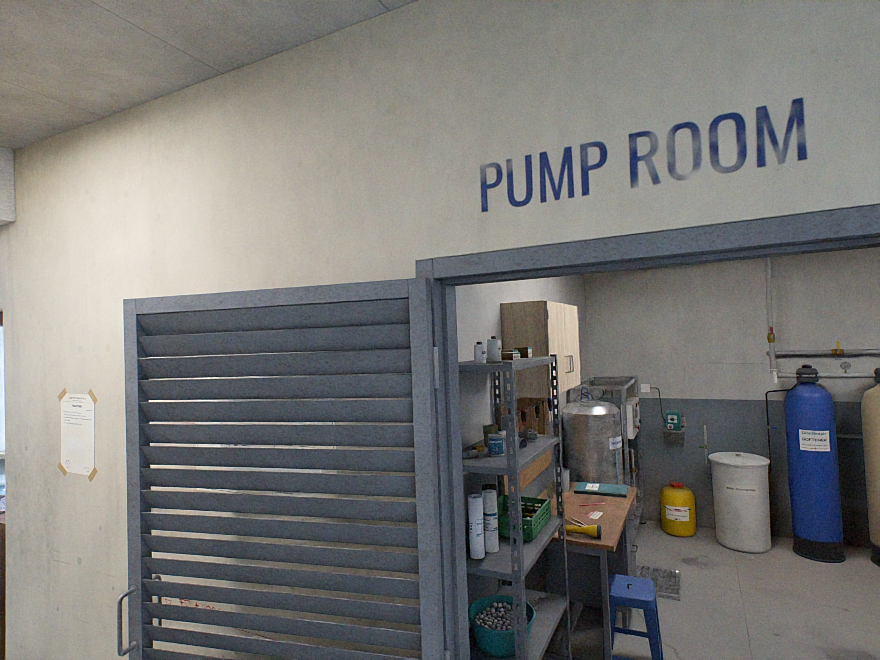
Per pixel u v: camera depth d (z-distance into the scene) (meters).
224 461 1.368
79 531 1.910
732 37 0.971
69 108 1.782
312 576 1.279
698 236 0.991
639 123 1.043
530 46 1.146
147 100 1.740
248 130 1.535
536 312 2.871
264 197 1.506
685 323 4.851
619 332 5.116
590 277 5.244
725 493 4.288
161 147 1.713
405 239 1.290
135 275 1.773
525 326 2.899
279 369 1.327
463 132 1.219
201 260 1.626
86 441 1.893
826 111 0.907
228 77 1.573
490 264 1.183
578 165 1.097
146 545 1.425
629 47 1.053
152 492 1.405
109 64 1.519
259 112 1.515
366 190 1.344
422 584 1.191
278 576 1.311
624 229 1.055
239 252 1.551
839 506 4.039
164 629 1.389
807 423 4.066
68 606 1.936
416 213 1.276
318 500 1.272
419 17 1.274
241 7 1.284
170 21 1.330
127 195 1.794
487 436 2.386
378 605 1.227
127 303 1.429
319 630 1.280
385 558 1.230
